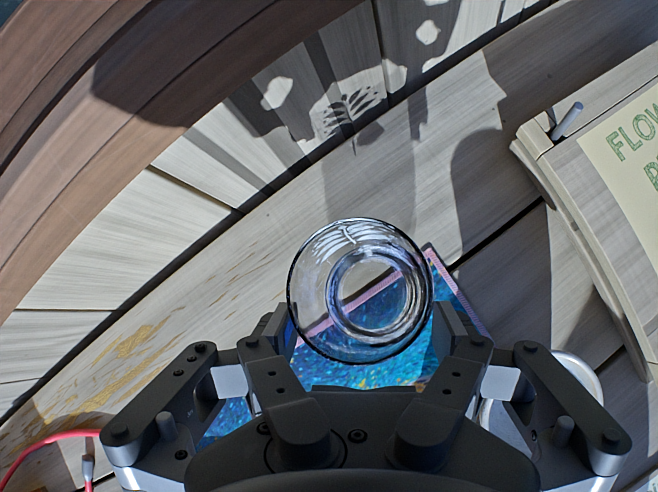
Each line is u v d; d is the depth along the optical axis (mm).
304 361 232
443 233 221
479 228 215
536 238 205
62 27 73
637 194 157
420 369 212
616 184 161
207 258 262
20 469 302
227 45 66
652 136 156
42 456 292
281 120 207
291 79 180
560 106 175
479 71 227
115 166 76
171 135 79
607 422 69
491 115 221
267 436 83
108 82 57
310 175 249
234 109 176
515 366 108
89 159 69
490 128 220
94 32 78
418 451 67
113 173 77
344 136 267
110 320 302
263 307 246
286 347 151
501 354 117
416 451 67
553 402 83
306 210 247
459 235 218
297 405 82
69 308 240
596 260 178
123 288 268
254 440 82
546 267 201
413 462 68
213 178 219
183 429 94
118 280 253
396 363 217
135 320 274
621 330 173
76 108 57
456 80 230
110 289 256
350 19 161
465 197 220
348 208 239
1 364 236
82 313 259
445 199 223
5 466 310
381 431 83
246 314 249
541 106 212
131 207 193
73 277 212
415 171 231
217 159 205
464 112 226
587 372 138
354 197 239
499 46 224
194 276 264
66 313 243
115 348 276
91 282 231
